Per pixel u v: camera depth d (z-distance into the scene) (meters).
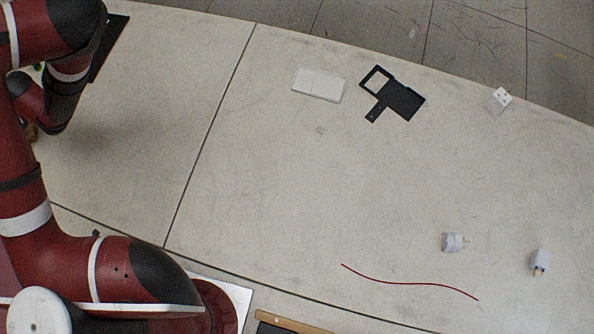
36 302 0.315
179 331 0.625
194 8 2.144
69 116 0.794
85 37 0.540
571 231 0.961
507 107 1.082
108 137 1.055
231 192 1.003
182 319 0.617
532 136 1.053
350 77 1.109
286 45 1.145
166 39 1.160
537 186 1.005
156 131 1.059
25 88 0.786
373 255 0.952
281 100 1.086
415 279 0.932
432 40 2.066
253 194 1.002
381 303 0.915
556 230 0.964
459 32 2.089
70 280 0.541
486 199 0.994
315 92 1.089
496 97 1.017
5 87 0.475
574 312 0.889
